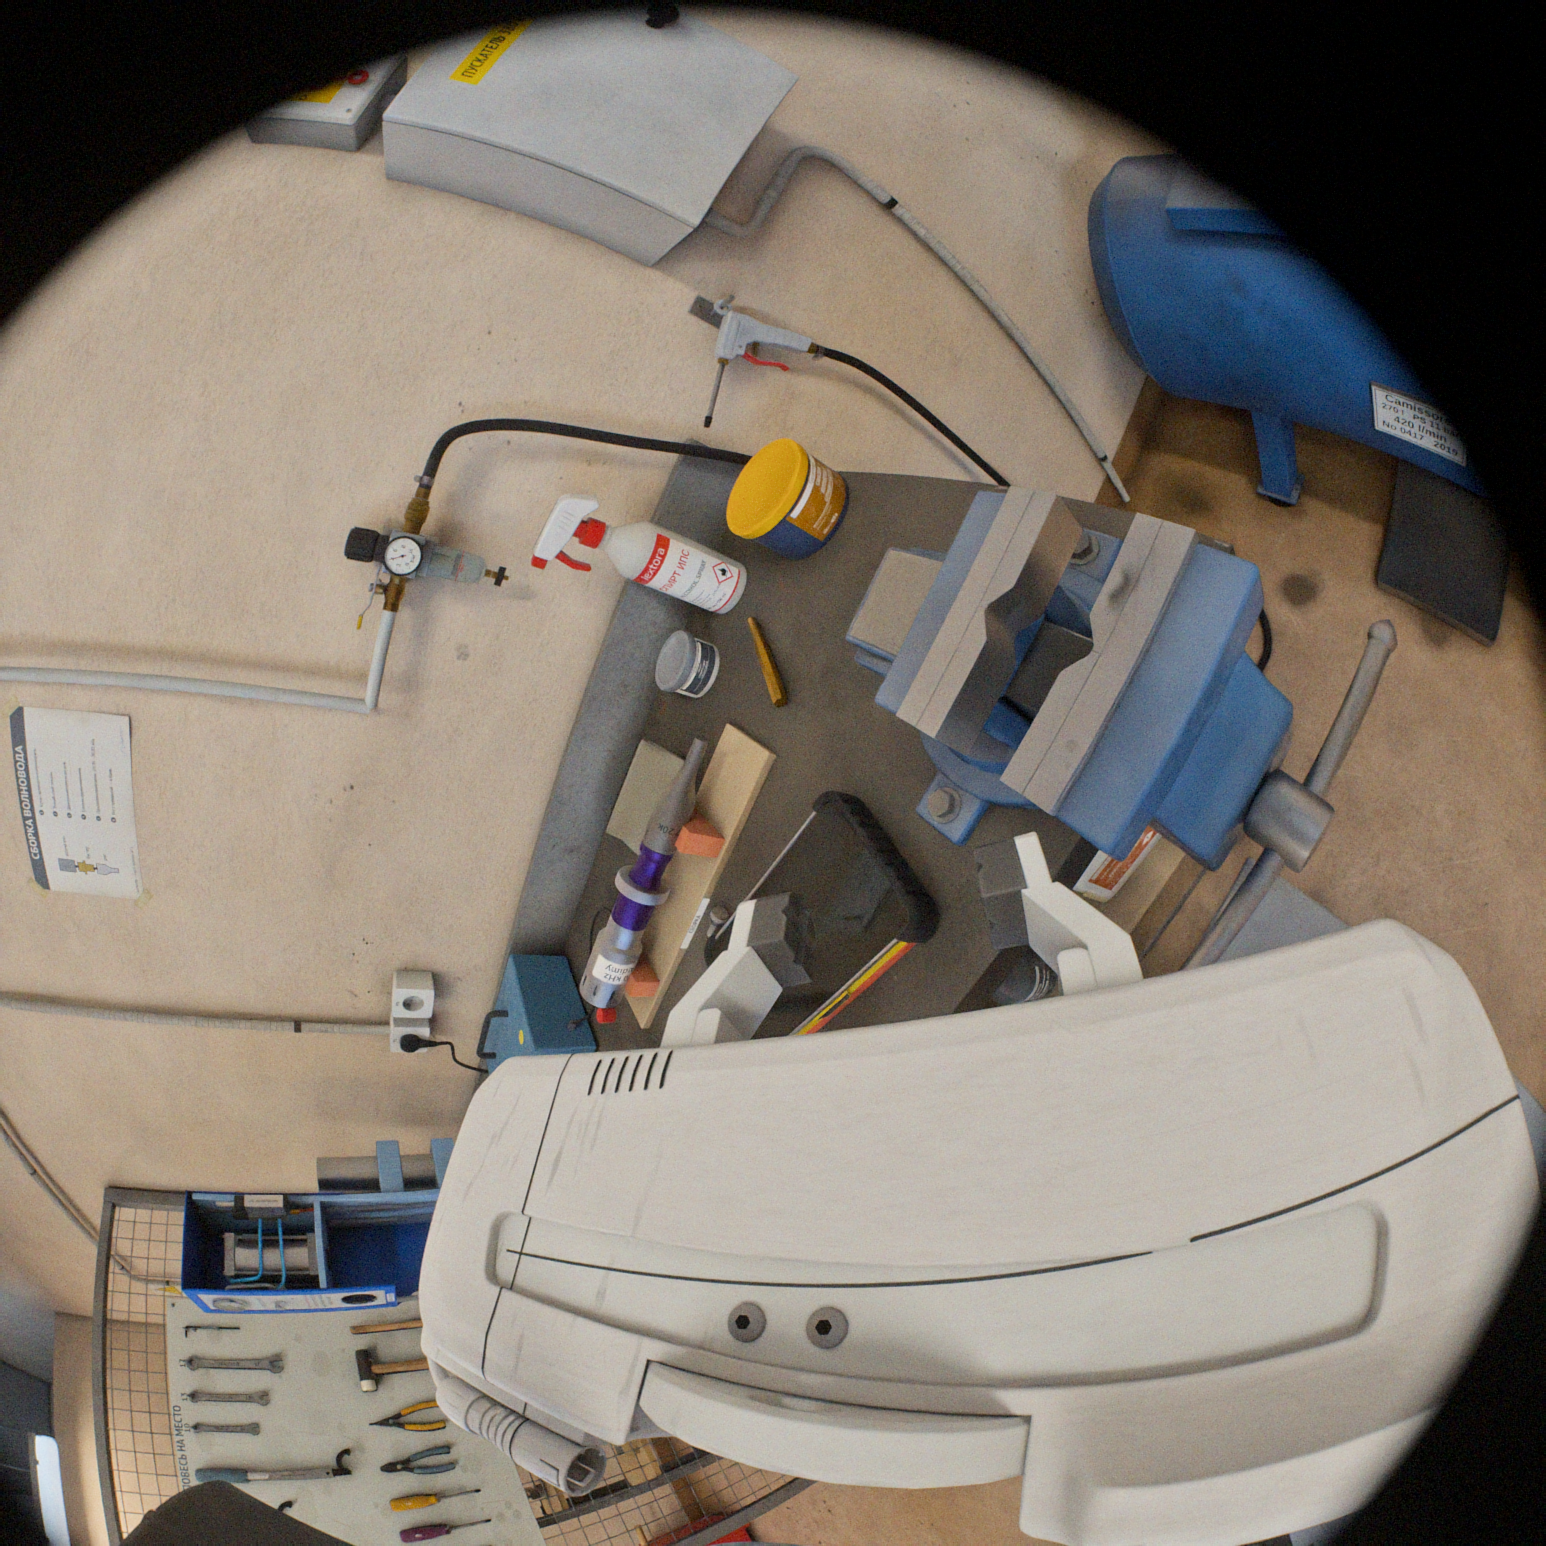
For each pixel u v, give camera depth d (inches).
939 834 14.92
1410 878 16.30
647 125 7.35
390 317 13.14
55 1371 33.44
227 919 27.14
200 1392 24.58
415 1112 45.02
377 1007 36.27
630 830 30.40
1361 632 17.47
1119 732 6.16
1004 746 11.92
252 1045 33.16
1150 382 24.70
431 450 17.03
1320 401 9.44
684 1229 3.10
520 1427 2.95
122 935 23.80
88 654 15.22
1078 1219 1.98
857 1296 2.40
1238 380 13.29
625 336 17.47
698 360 19.28
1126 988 2.56
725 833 22.90
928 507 14.93
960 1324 2.03
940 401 23.84
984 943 13.51
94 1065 26.91
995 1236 2.16
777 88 6.23
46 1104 25.81
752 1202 3.00
